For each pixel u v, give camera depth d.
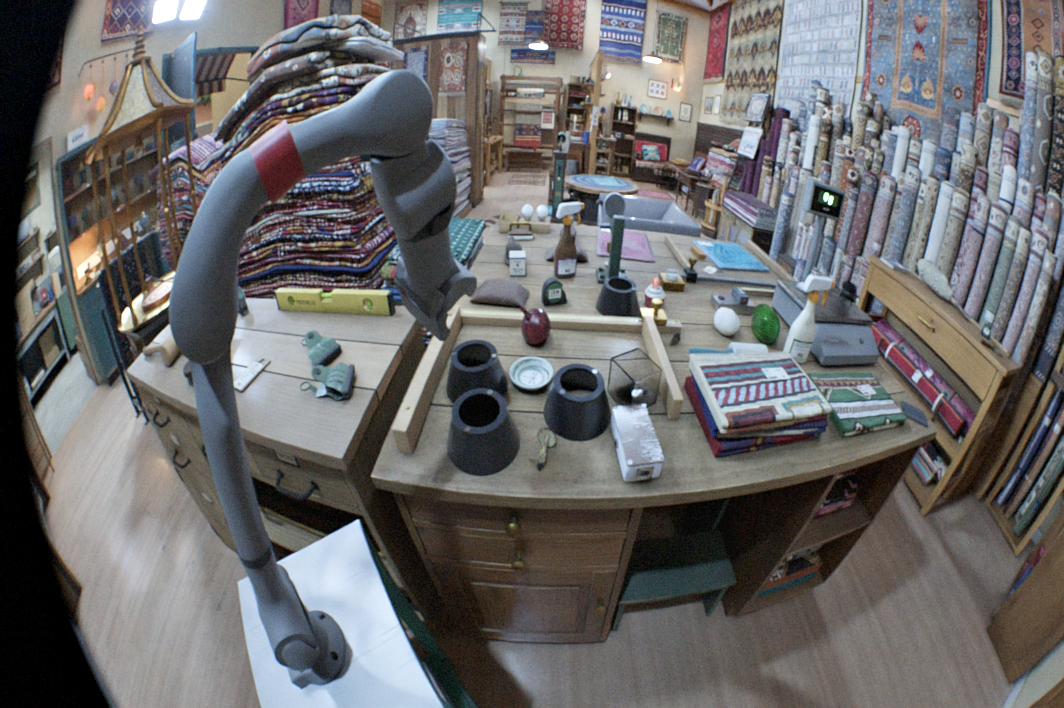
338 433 0.480
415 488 0.493
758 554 0.917
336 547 0.407
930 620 0.791
